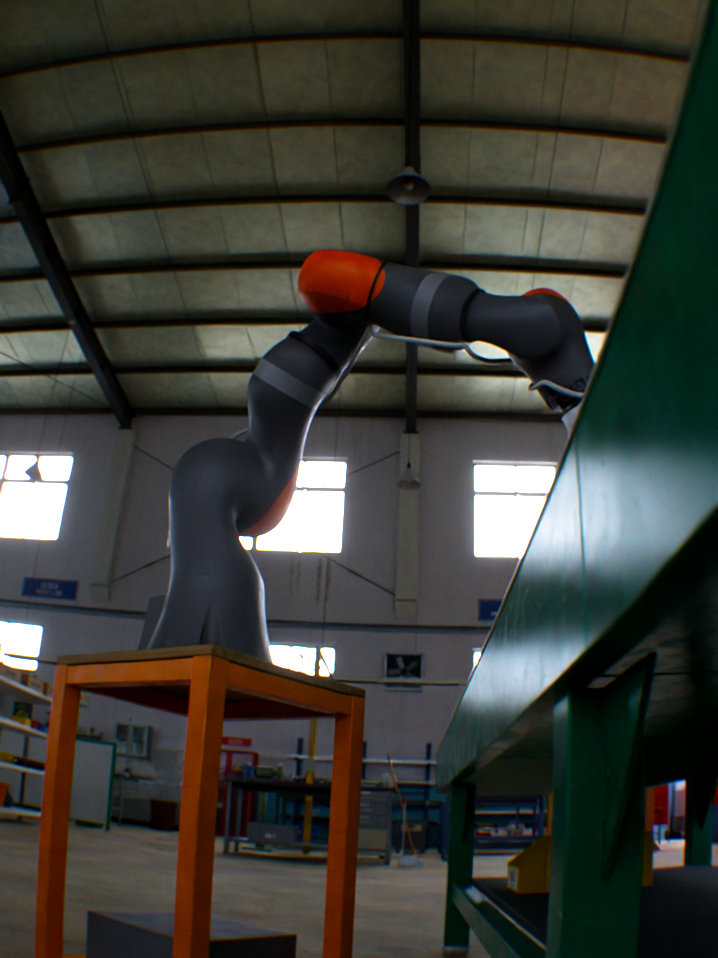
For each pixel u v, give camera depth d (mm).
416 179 6492
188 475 1395
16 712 14264
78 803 9248
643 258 459
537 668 840
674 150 386
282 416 1428
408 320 1327
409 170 6372
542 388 1231
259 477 1444
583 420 650
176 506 1395
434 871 6589
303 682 1254
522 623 977
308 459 16396
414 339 1329
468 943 2239
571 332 1202
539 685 819
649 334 453
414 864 7378
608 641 572
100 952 1083
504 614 1173
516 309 1192
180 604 1317
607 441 564
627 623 523
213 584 1328
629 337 500
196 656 1109
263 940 1119
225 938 1066
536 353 1189
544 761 3397
